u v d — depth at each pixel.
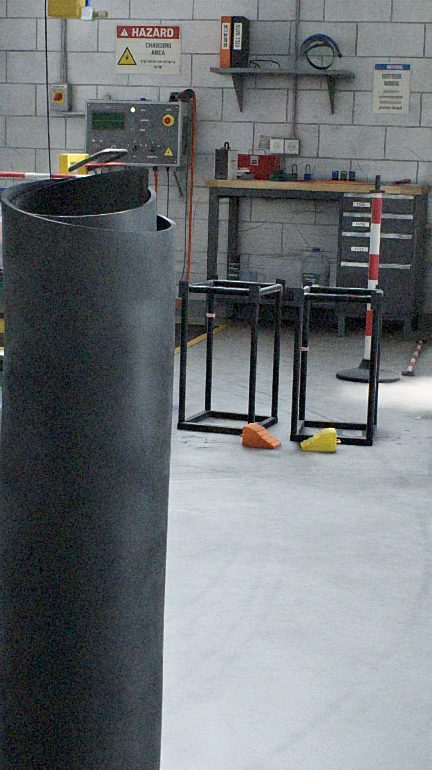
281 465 4.718
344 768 2.413
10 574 1.710
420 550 3.759
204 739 2.514
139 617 1.710
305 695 2.732
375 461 4.825
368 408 5.057
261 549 3.721
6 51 8.830
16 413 1.673
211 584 3.409
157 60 8.612
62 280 1.608
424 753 2.484
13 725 1.733
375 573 3.540
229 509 4.122
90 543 1.660
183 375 5.232
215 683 2.779
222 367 6.780
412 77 8.288
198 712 2.633
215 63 8.538
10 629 1.722
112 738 1.711
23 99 8.847
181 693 2.722
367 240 7.889
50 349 1.628
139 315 1.636
